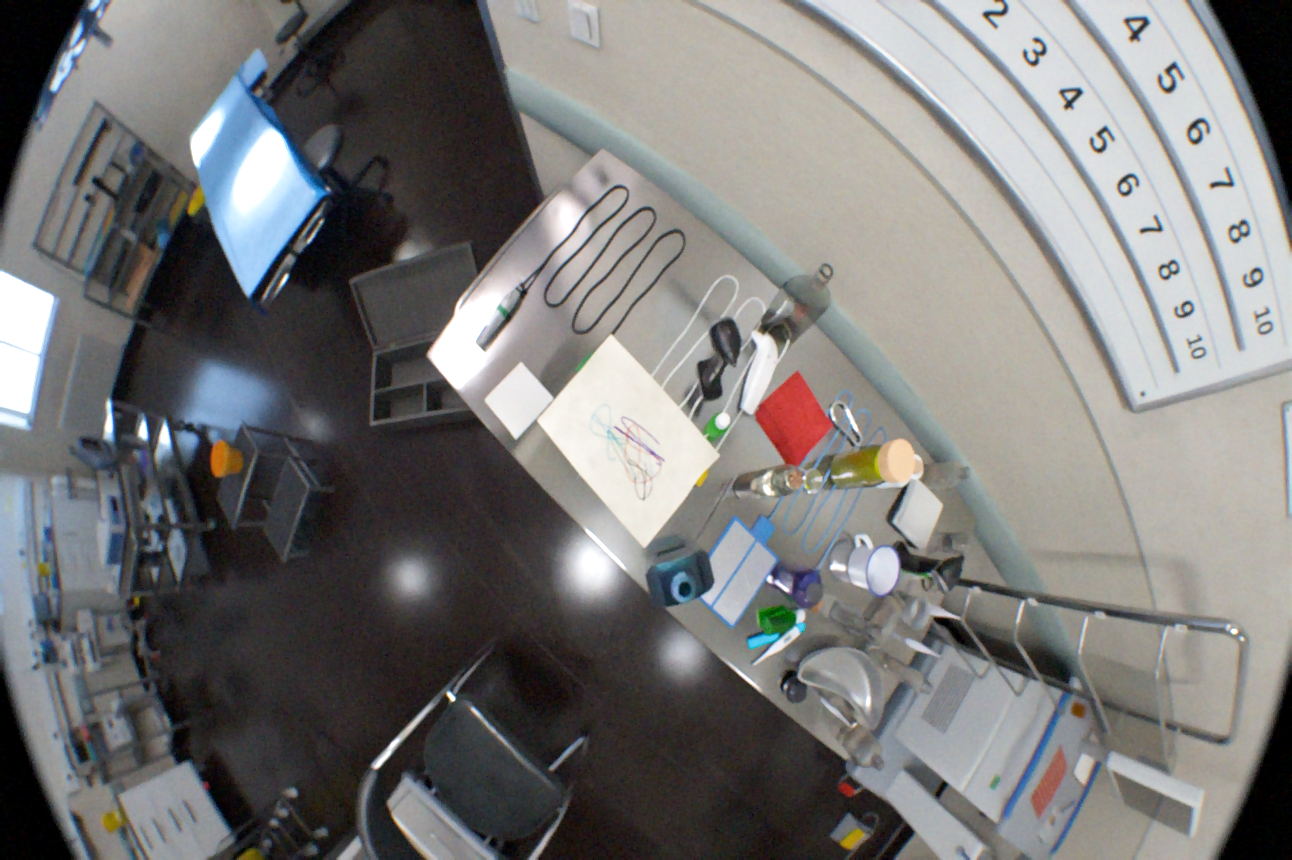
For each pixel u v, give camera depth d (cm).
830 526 69.0
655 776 138.8
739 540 68.2
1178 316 13.9
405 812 104.8
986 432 59.2
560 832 133.6
